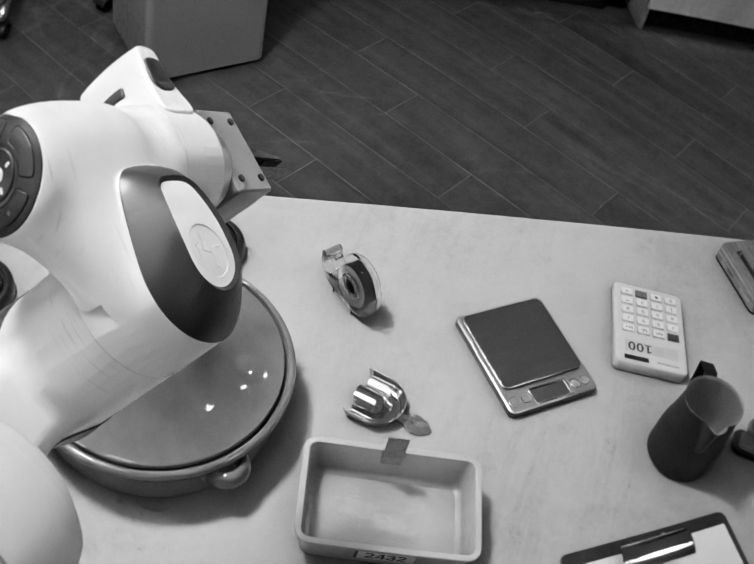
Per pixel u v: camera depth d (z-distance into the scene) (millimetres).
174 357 538
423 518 1008
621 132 2877
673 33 3353
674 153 2856
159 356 533
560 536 1022
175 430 938
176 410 938
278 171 786
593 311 1254
